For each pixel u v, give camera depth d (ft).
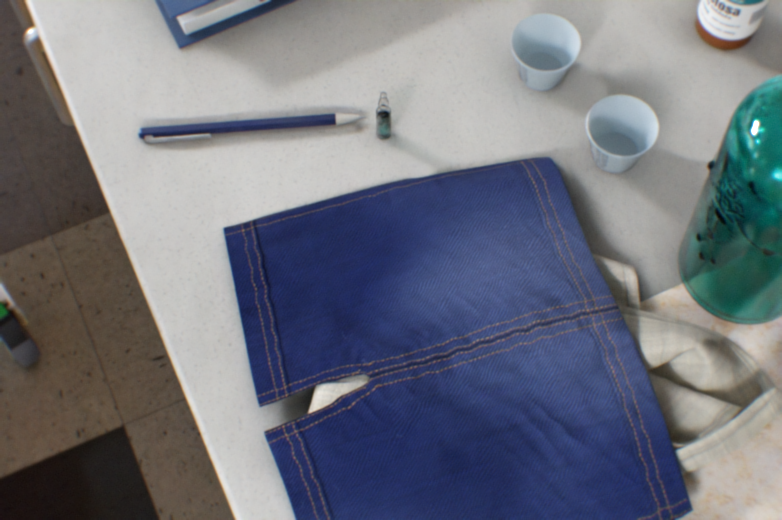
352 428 2.405
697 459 2.388
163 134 2.733
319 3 2.896
